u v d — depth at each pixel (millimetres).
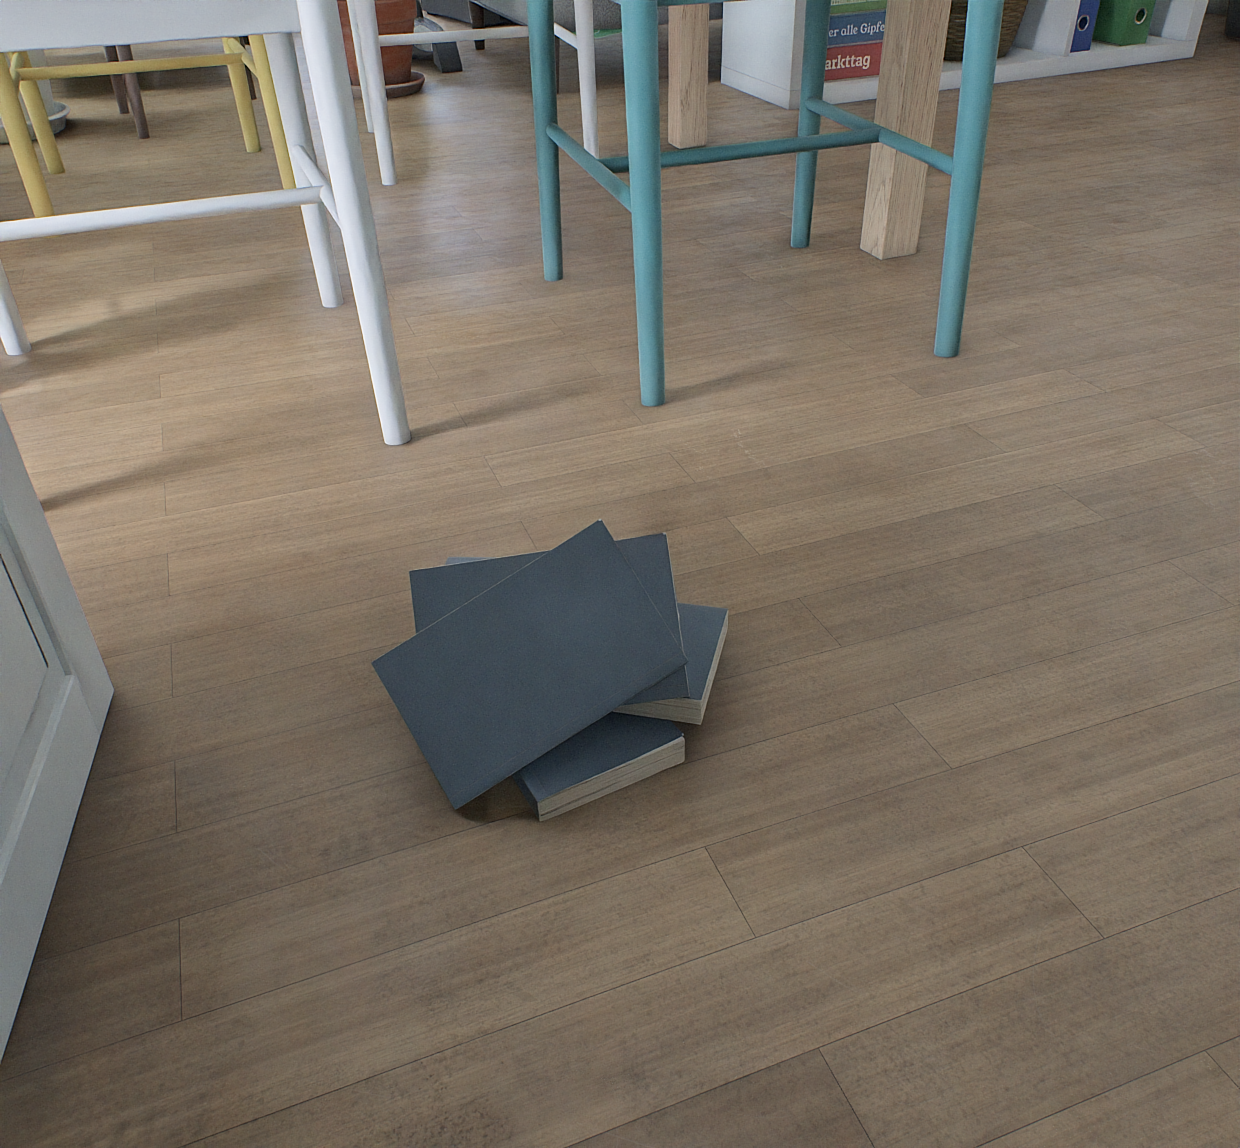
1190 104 2293
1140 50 2651
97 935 623
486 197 1896
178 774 728
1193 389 1173
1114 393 1172
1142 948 597
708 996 578
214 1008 582
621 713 734
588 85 1981
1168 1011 566
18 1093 547
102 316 1449
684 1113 526
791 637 833
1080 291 1426
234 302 1485
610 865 652
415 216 1809
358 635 850
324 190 1168
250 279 1562
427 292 1505
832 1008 570
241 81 2117
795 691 779
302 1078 547
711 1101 531
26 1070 557
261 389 1245
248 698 791
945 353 1263
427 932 616
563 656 682
